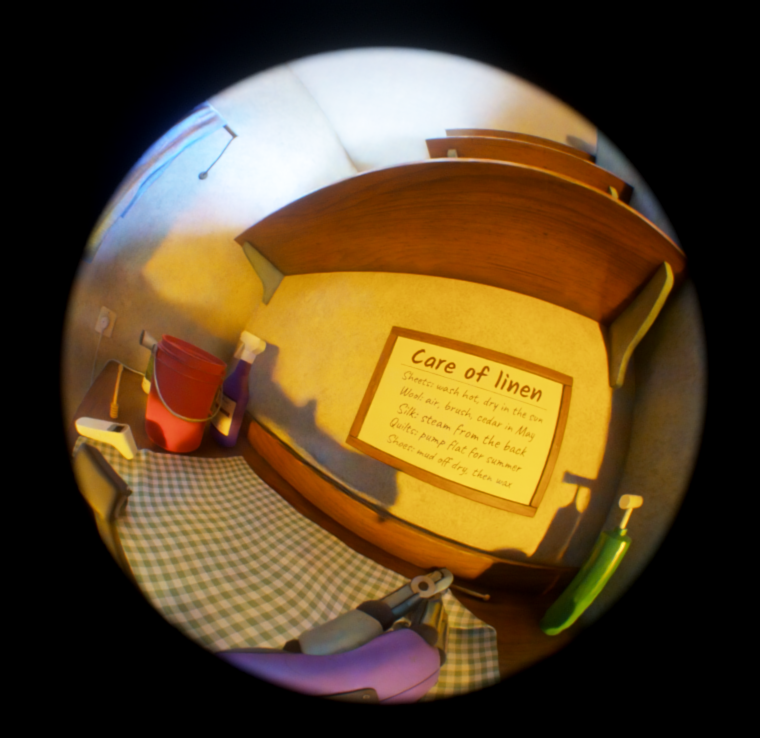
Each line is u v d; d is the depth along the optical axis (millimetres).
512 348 330
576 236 150
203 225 360
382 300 472
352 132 521
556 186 104
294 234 429
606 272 154
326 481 351
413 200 251
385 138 546
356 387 425
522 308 341
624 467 147
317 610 102
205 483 207
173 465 179
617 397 205
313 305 565
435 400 349
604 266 149
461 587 177
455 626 93
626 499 72
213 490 208
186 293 421
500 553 220
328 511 328
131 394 200
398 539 270
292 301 620
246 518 201
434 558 237
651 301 85
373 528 290
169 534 76
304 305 583
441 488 292
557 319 304
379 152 654
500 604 128
